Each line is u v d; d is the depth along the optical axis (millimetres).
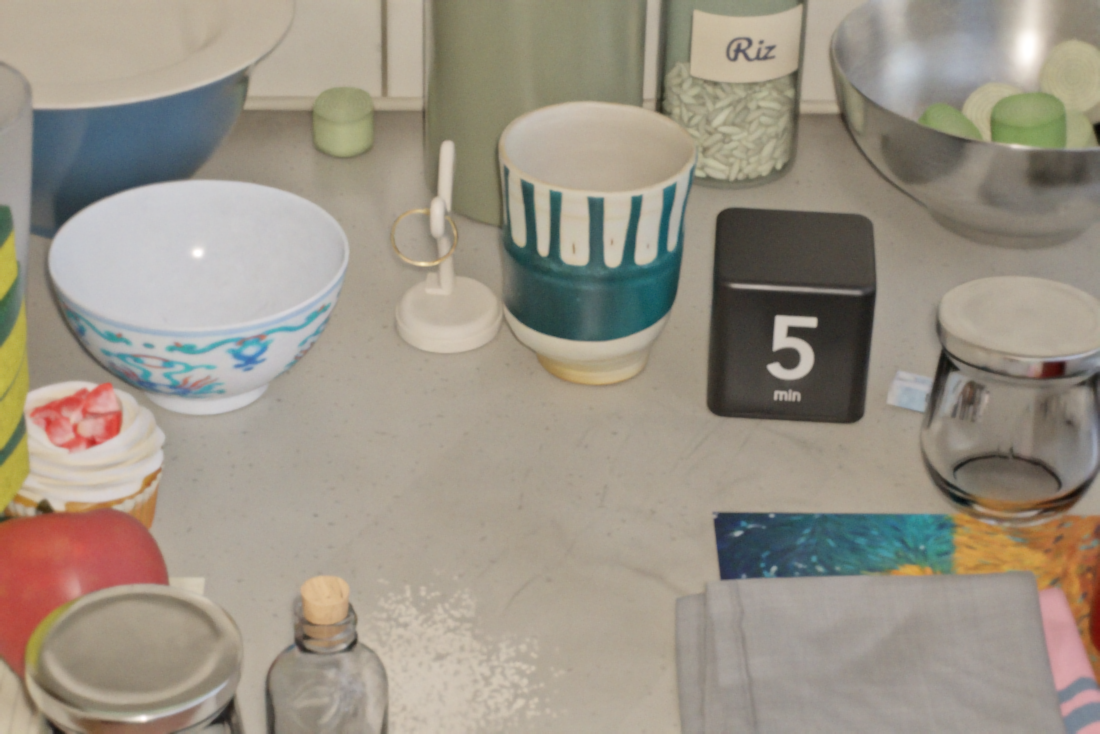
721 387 1152
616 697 1008
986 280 1105
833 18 1376
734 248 1149
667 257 1148
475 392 1175
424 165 1341
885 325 1228
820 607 1023
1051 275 1268
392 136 1365
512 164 1131
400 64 1381
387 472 1124
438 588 1060
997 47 1360
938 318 1079
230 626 906
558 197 1118
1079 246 1291
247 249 1198
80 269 1166
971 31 1358
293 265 1189
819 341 1137
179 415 1154
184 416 1154
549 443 1144
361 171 1335
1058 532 1097
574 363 1168
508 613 1048
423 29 1372
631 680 1016
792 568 1073
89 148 1204
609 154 1187
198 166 1255
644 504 1109
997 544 1089
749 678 997
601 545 1085
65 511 977
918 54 1351
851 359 1141
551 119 1177
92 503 1049
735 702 988
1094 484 1129
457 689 1009
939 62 1355
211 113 1231
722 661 1006
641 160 1183
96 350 1122
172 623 907
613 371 1178
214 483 1114
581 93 1256
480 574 1068
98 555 964
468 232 1288
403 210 1304
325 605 882
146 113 1202
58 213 1245
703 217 1305
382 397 1170
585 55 1247
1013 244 1284
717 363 1147
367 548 1080
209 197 1195
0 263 957
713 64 1291
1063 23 1353
